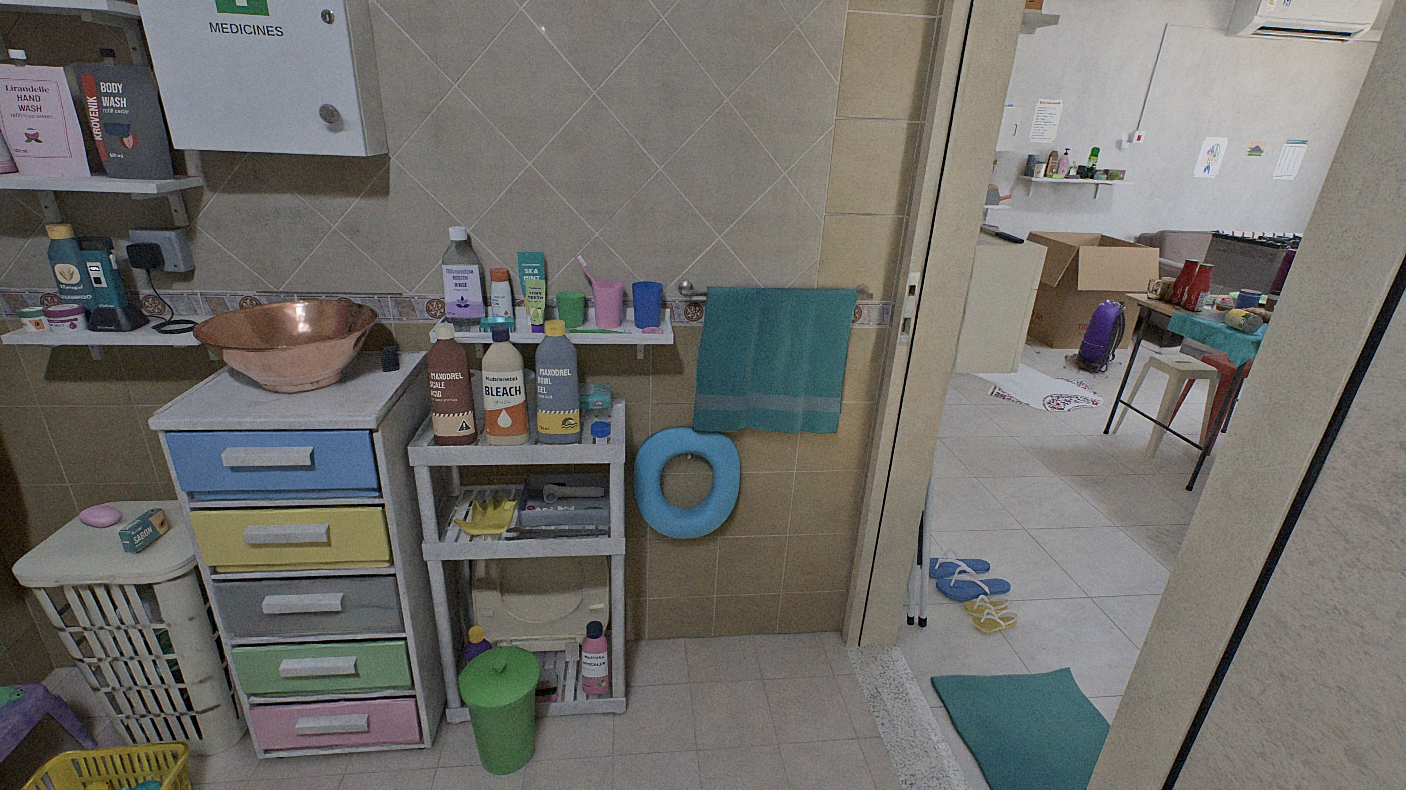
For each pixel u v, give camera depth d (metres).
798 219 1.542
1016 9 1.354
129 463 1.590
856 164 1.508
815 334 1.598
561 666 1.818
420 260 1.482
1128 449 3.328
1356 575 0.555
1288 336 0.606
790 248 1.567
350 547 1.336
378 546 1.342
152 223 1.391
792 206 1.529
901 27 1.407
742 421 1.669
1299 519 0.604
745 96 1.425
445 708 1.729
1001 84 1.408
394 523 1.340
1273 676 0.627
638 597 1.919
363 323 1.439
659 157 1.454
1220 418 2.825
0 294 1.412
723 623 1.993
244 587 1.462
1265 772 0.634
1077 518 2.715
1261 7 4.570
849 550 1.938
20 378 1.484
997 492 2.878
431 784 1.538
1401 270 0.518
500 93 1.370
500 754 1.528
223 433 1.214
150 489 1.621
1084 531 2.629
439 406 1.367
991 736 1.719
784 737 1.696
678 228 1.519
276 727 1.495
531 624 1.814
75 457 1.569
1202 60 4.877
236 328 1.368
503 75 1.358
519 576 1.807
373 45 1.307
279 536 1.284
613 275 1.544
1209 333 2.760
